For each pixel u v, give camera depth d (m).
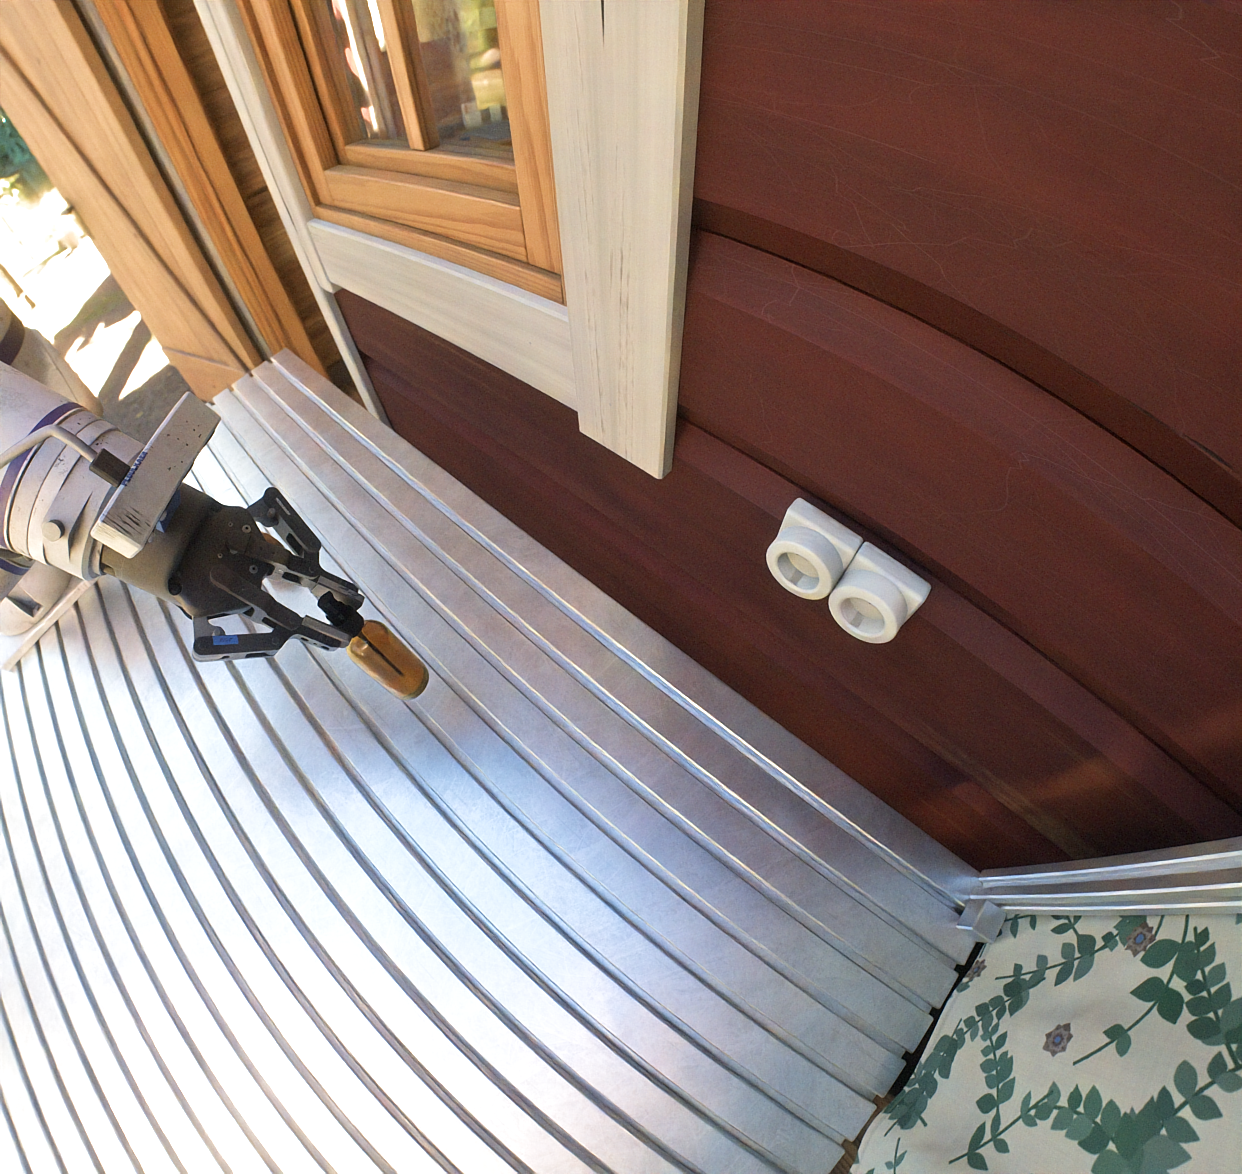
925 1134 0.233
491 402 0.673
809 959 0.353
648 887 0.389
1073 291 0.176
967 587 0.352
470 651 0.498
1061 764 0.371
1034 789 0.418
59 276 3.714
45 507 0.190
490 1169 0.268
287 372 0.759
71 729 0.440
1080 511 0.242
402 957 0.355
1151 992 0.175
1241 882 0.144
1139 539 0.223
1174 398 0.168
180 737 0.444
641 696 0.474
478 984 0.356
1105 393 0.196
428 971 0.351
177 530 0.247
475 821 0.416
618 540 0.713
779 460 0.400
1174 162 0.113
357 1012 0.328
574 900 0.384
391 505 0.596
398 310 0.631
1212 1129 0.102
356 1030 0.321
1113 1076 0.157
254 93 0.450
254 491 0.617
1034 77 0.127
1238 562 0.189
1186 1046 0.136
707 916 0.386
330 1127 0.275
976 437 0.266
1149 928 0.205
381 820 0.414
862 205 0.220
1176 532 0.208
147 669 0.483
